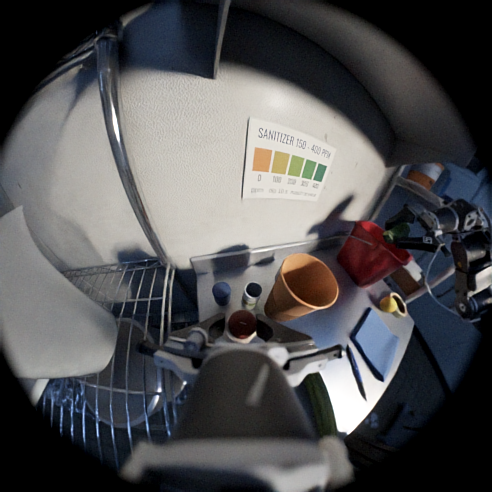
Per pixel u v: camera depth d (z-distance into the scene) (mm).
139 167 116
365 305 233
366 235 242
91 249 160
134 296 323
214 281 287
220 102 90
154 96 63
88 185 94
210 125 109
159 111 78
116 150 74
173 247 233
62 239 112
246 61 54
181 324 701
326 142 148
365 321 191
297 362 58
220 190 180
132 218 161
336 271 331
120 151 77
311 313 232
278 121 119
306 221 290
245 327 124
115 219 148
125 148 80
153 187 143
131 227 171
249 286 224
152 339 220
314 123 123
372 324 181
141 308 400
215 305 241
